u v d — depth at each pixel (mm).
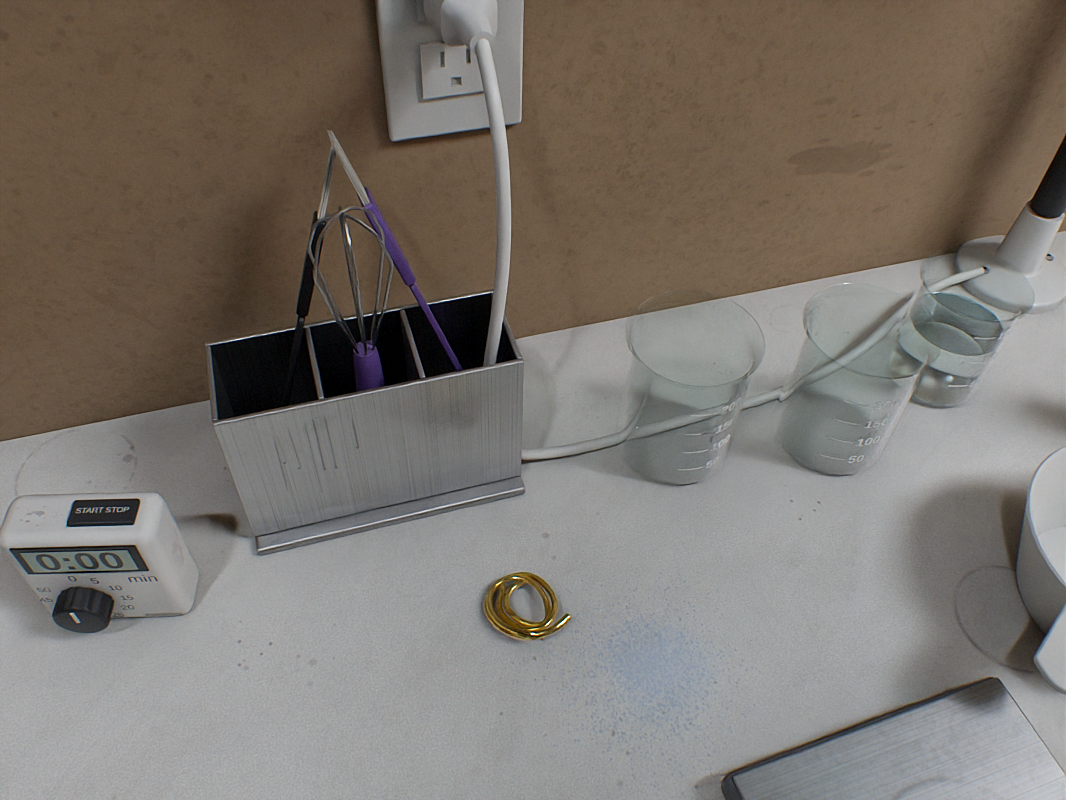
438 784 411
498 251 411
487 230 526
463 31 378
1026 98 578
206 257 482
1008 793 395
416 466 484
